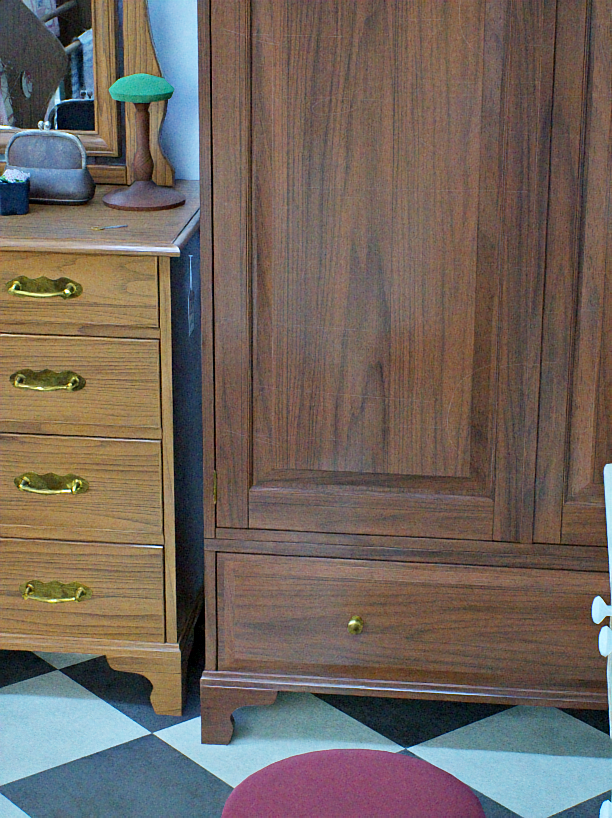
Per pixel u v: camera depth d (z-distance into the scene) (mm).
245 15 2946
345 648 3250
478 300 3044
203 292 3089
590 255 3003
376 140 2982
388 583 3203
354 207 3019
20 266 3212
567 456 3106
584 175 2968
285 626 3250
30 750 3312
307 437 3147
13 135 3398
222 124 3001
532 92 2930
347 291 3063
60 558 3371
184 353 3344
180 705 3423
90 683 3547
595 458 3100
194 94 3603
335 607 3228
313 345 3097
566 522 3139
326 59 2952
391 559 3195
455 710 3455
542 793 3185
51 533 3358
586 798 3170
